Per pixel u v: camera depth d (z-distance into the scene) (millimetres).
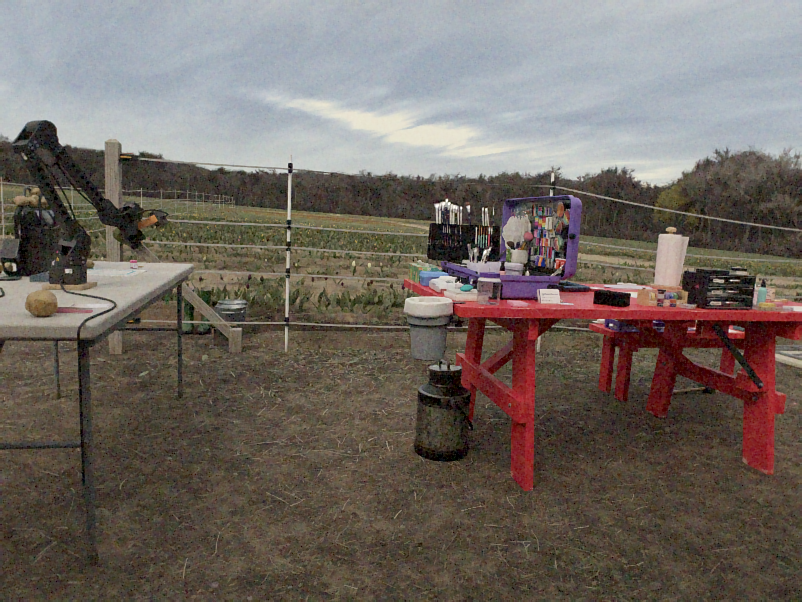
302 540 1827
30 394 3080
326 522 1944
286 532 1868
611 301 2270
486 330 5389
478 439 2770
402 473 2355
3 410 2819
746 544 1919
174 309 5223
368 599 1556
